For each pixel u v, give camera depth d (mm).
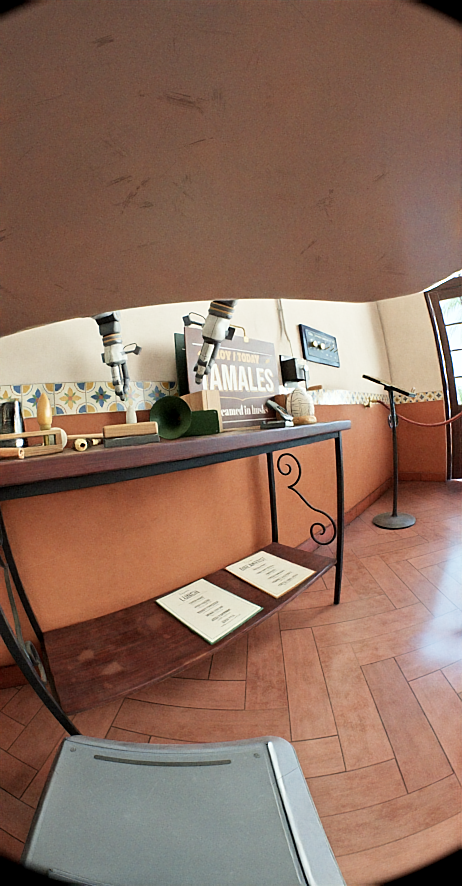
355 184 53
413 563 1113
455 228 60
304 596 1077
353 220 72
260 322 1290
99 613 735
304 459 1475
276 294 139
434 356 2280
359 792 162
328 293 137
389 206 60
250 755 235
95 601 734
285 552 1103
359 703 449
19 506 621
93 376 783
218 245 90
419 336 2374
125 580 811
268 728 433
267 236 86
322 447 1606
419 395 2476
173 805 127
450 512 1569
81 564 723
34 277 85
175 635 628
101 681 427
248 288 130
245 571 974
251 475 1205
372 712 401
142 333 892
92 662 488
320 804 159
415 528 1498
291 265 108
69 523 714
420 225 66
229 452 605
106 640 586
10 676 471
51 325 690
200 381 636
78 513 736
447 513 1570
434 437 2386
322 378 1647
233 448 570
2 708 352
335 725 396
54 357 702
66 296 108
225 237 85
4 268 71
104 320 684
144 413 895
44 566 647
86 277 97
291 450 1399
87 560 737
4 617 286
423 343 2353
